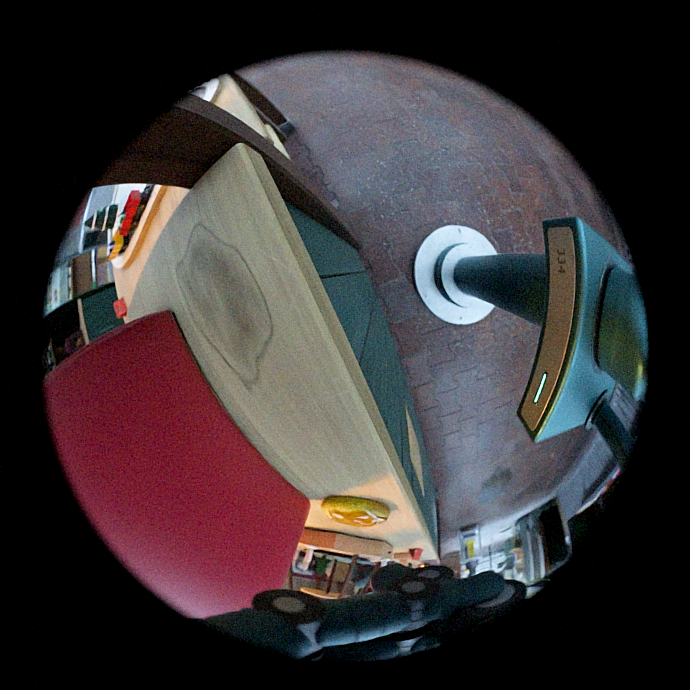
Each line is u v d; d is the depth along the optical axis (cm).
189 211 7.8
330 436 13.3
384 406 29.1
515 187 43.6
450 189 58.3
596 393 10.3
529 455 115.8
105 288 58.9
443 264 65.2
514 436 109.1
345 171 64.3
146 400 7.8
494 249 62.5
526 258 24.3
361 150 56.9
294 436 14.2
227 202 7.5
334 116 45.2
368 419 12.2
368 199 70.1
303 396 12.1
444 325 89.2
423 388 106.5
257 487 14.0
